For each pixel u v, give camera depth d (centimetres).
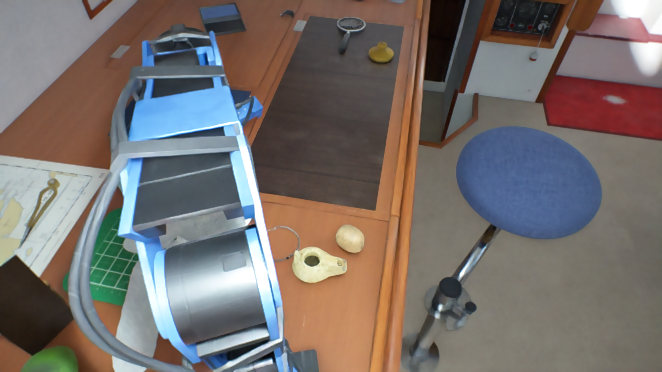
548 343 149.0
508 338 149.9
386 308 64.3
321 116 96.1
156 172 23.3
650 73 243.1
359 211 79.0
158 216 19.6
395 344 63.2
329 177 84.2
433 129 280.5
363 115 96.6
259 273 23.6
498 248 174.1
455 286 108.8
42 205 78.3
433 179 198.1
